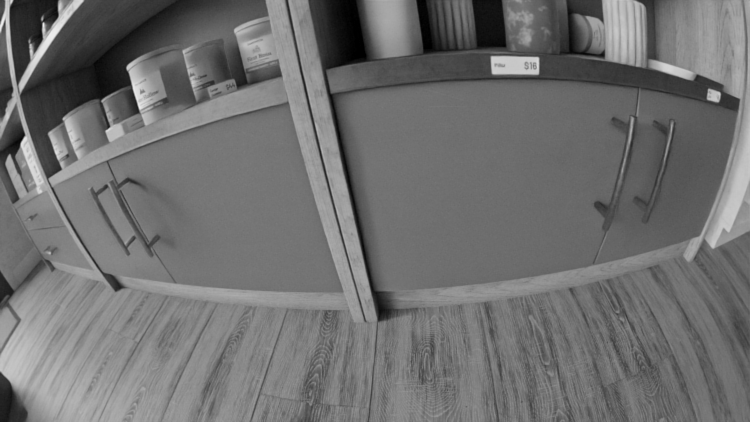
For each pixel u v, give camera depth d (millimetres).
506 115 275
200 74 424
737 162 219
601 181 297
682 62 285
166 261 483
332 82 276
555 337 368
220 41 432
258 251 425
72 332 470
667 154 214
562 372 312
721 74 171
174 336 489
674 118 219
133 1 321
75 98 486
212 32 505
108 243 497
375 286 439
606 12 231
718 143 203
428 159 315
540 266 387
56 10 223
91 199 423
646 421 168
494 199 333
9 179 533
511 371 345
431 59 253
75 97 485
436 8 345
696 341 206
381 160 322
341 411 345
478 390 335
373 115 294
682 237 321
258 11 480
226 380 400
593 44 318
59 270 778
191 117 308
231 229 406
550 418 257
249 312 542
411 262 403
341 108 293
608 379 264
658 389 196
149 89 312
